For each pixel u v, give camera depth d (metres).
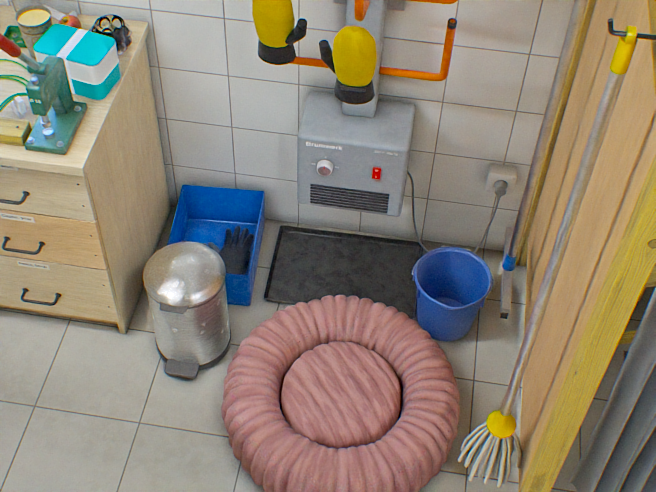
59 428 2.686
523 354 2.067
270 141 2.913
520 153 2.782
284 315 2.692
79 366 2.816
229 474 2.605
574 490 2.591
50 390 2.763
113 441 2.663
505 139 2.751
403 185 2.674
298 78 2.705
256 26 2.354
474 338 2.900
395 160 2.601
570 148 2.374
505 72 2.570
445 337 2.868
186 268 2.600
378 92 2.647
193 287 2.572
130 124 2.645
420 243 3.059
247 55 2.672
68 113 2.368
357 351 2.645
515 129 2.716
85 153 2.312
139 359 2.834
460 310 2.734
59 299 2.773
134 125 2.683
